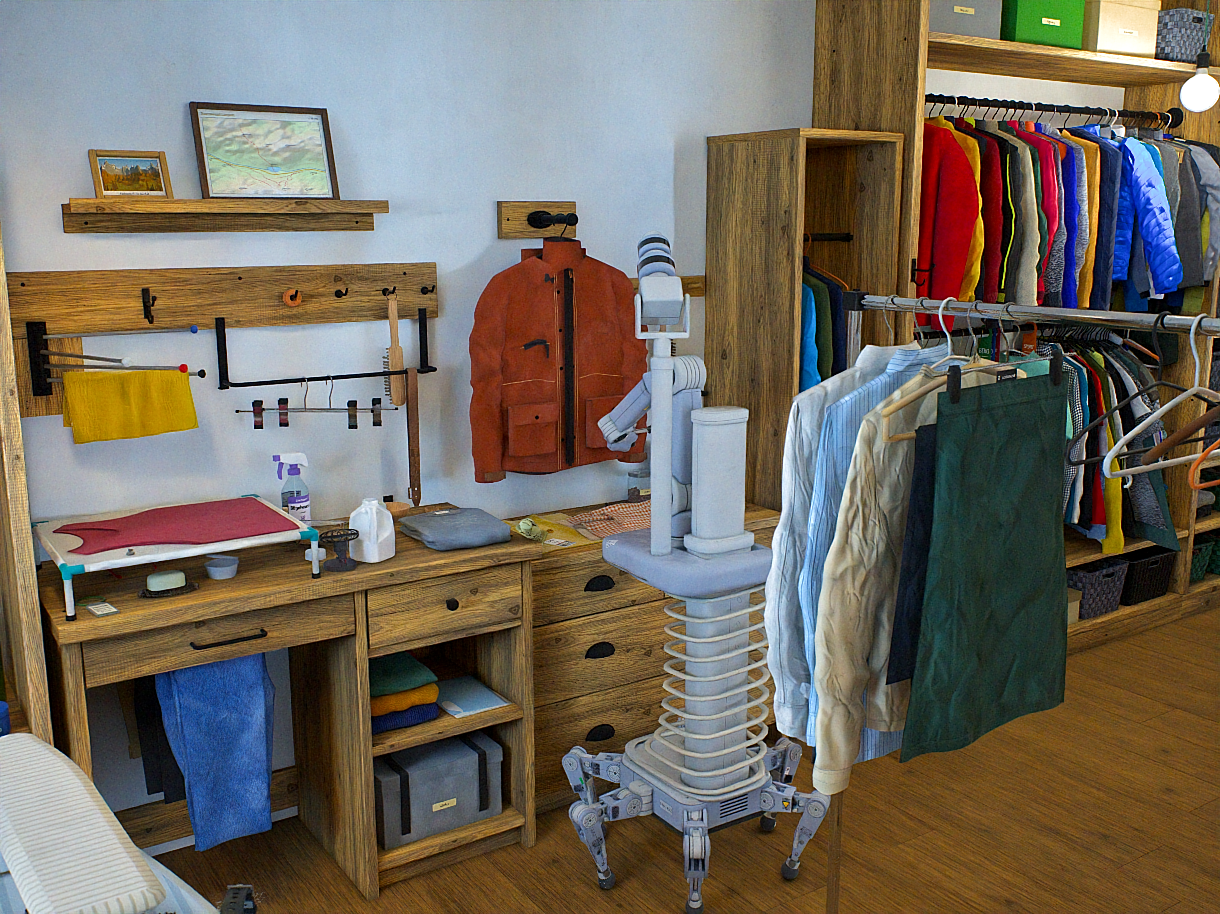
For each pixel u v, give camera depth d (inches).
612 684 136.24
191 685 107.10
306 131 123.07
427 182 132.49
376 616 114.12
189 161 118.01
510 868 124.86
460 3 131.20
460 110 133.29
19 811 53.96
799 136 138.67
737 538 114.70
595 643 133.89
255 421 124.00
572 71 140.43
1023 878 122.61
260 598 106.17
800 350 145.66
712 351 156.78
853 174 154.36
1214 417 59.79
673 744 118.55
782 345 145.20
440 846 123.11
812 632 76.94
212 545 104.68
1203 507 206.29
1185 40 180.35
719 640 113.35
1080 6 164.30
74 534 108.36
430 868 124.27
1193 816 135.23
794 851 121.36
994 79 181.46
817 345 146.08
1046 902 118.28
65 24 109.92
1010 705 79.20
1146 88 196.28
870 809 137.10
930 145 152.51
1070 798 139.54
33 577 98.19
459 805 125.93
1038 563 78.25
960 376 70.95
